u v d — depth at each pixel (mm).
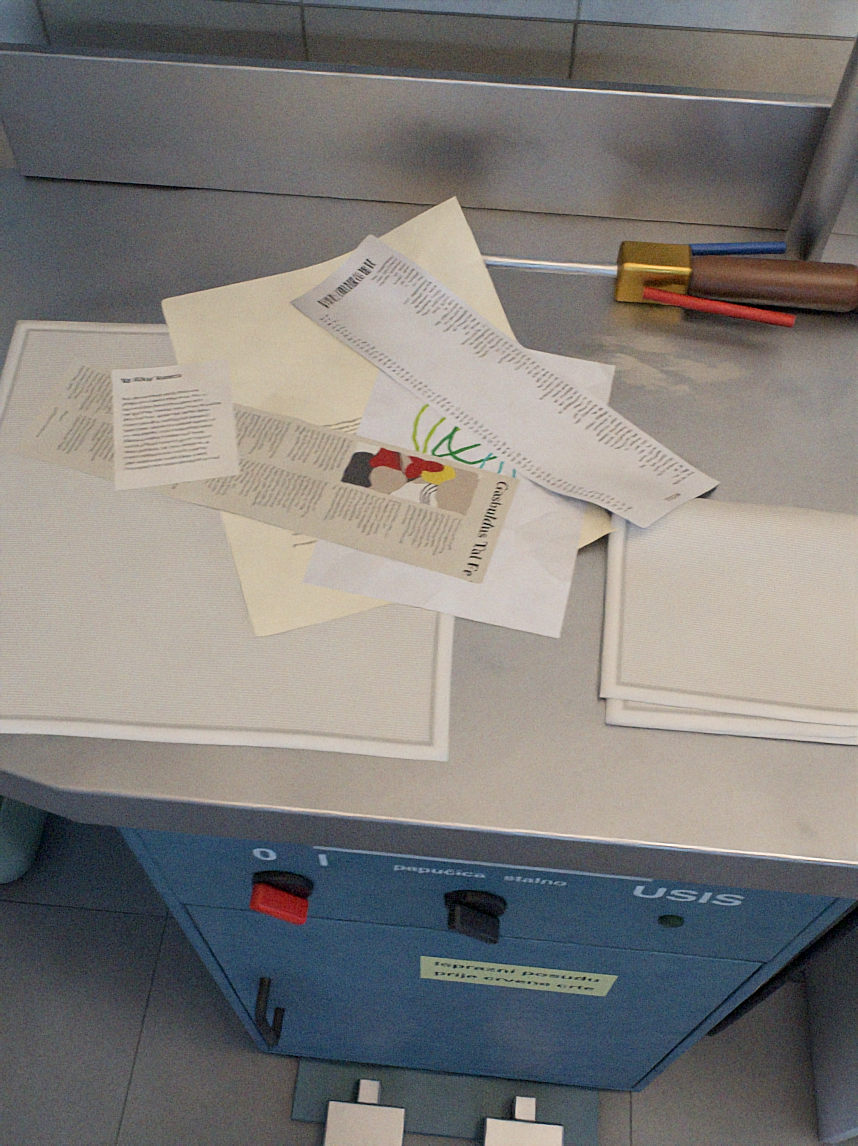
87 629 612
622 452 682
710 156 752
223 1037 1359
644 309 752
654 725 580
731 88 829
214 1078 1334
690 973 814
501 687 595
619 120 736
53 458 676
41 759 570
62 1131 1302
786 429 695
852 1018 1230
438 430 690
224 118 764
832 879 561
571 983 872
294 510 656
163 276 766
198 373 714
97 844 1490
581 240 789
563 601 624
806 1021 1375
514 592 627
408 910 749
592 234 793
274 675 597
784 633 610
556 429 691
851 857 546
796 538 634
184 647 606
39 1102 1318
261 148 781
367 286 756
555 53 820
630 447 685
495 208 805
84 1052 1349
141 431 688
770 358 729
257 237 788
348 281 760
